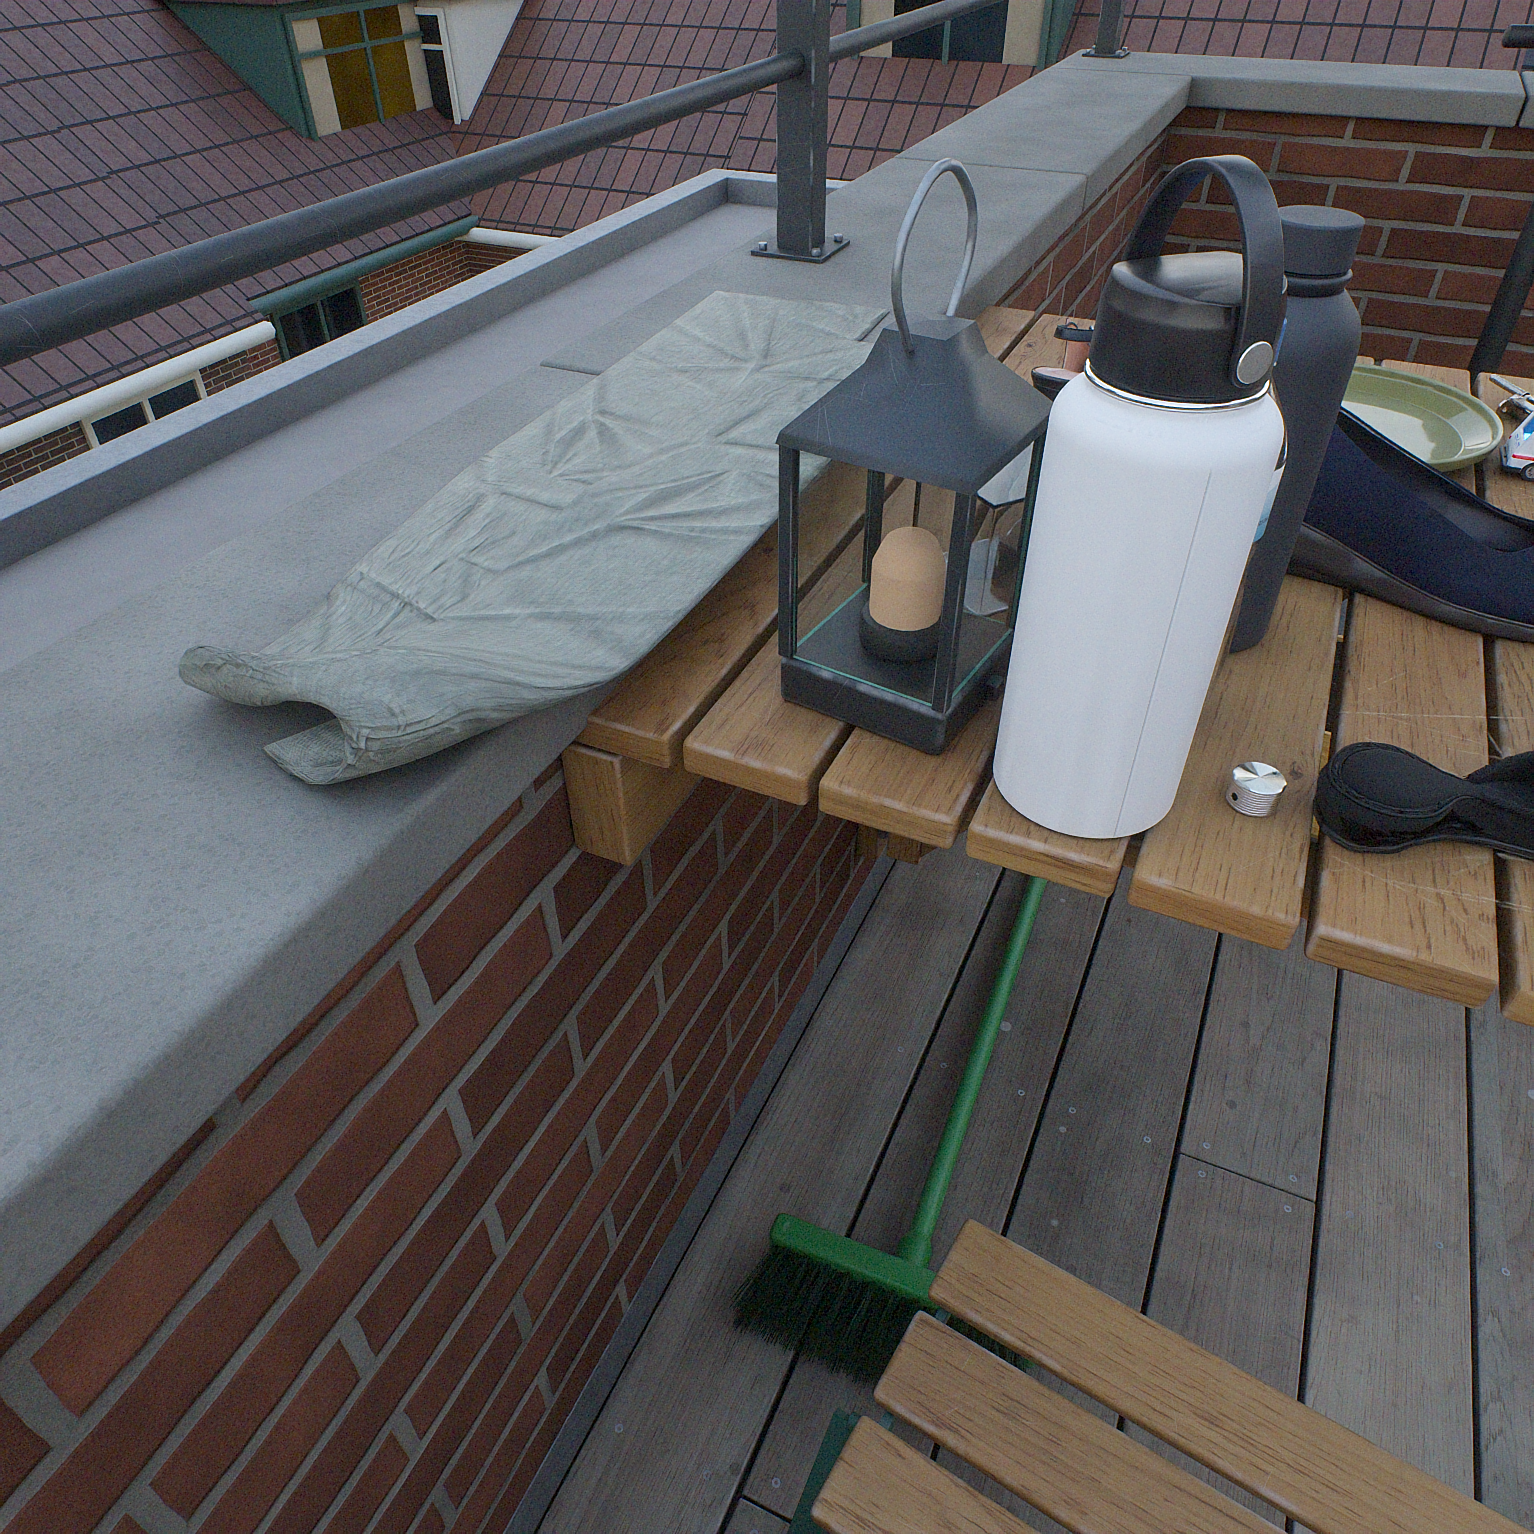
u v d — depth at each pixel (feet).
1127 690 1.566
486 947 2.067
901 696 1.890
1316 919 1.635
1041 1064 4.311
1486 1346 3.492
